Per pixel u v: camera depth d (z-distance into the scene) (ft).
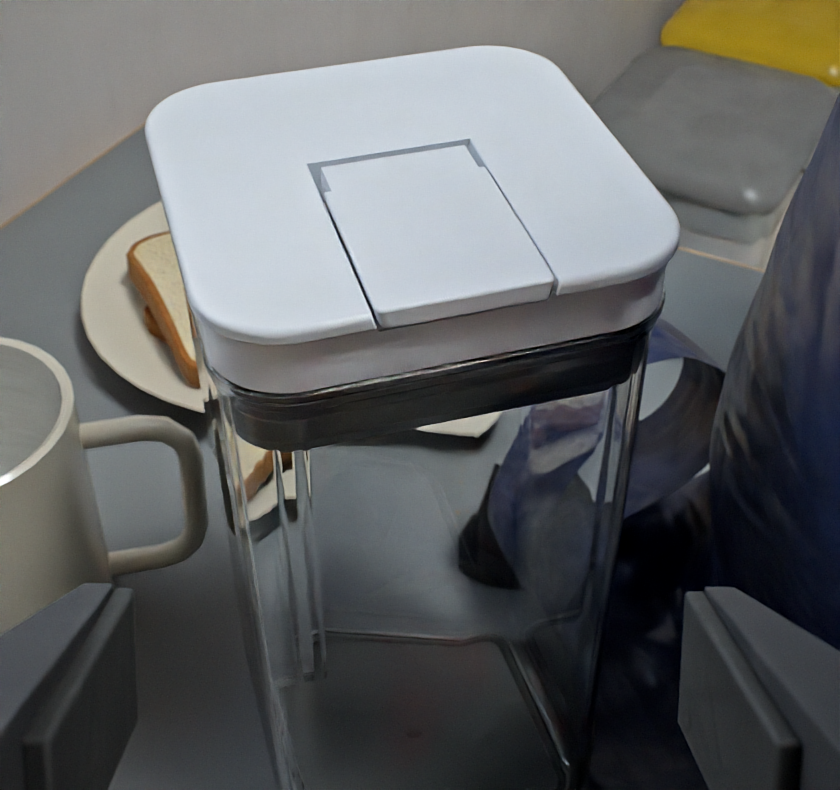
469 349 0.863
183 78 2.563
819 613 0.941
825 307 0.804
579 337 0.885
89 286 1.904
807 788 0.316
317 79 1.054
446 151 0.961
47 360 1.368
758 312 1.004
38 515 1.286
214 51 2.628
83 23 2.259
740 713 0.353
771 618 0.390
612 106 4.414
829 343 0.804
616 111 4.381
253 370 0.835
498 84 1.046
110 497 1.656
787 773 0.321
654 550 1.494
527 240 0.872
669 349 1.365
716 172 4.101
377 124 0.998
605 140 0.977
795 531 0.937
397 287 0.833
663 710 1.334
